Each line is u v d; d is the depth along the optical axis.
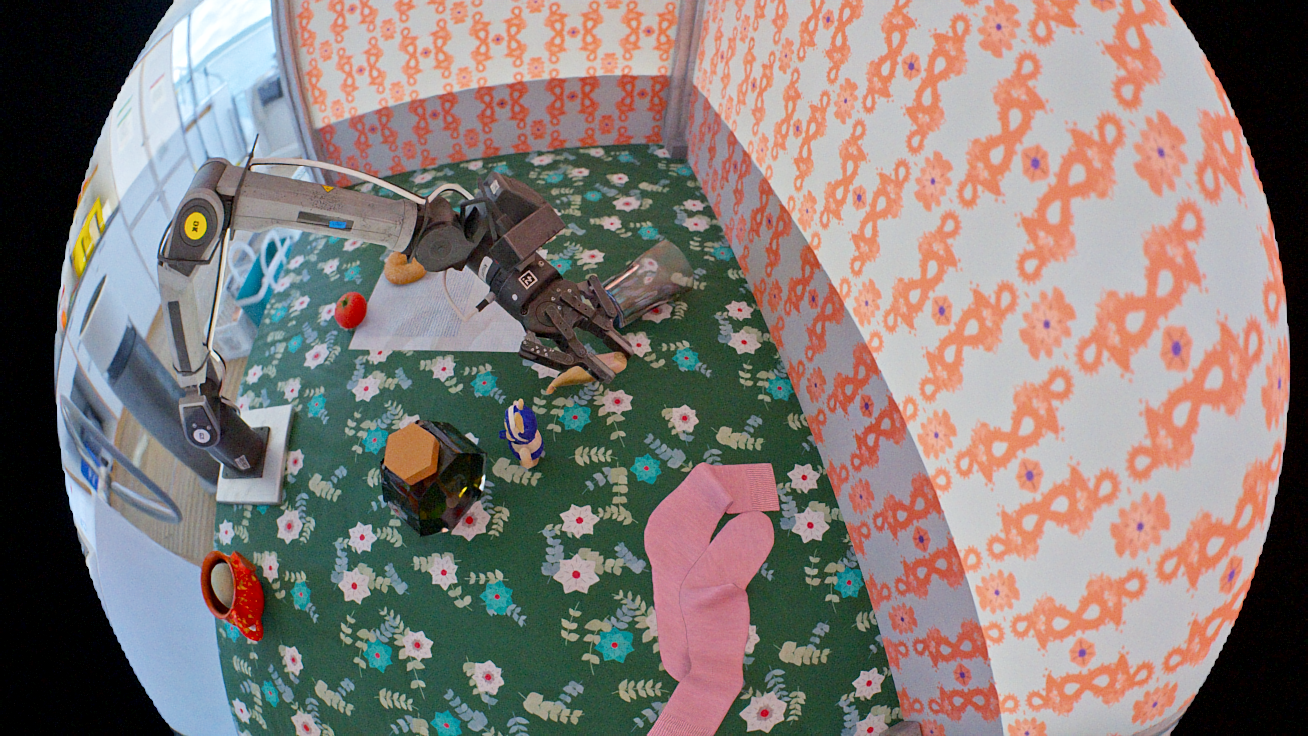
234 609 0.257
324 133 0.675
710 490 0.492
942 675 0.308
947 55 0.240
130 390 0.517
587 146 0.932
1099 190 0.156
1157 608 0.103
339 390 0.519
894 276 0.376
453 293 0.641
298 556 0.379
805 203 0.508
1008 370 0.259
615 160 0.902
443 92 0.722
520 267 0.461
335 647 0.330
